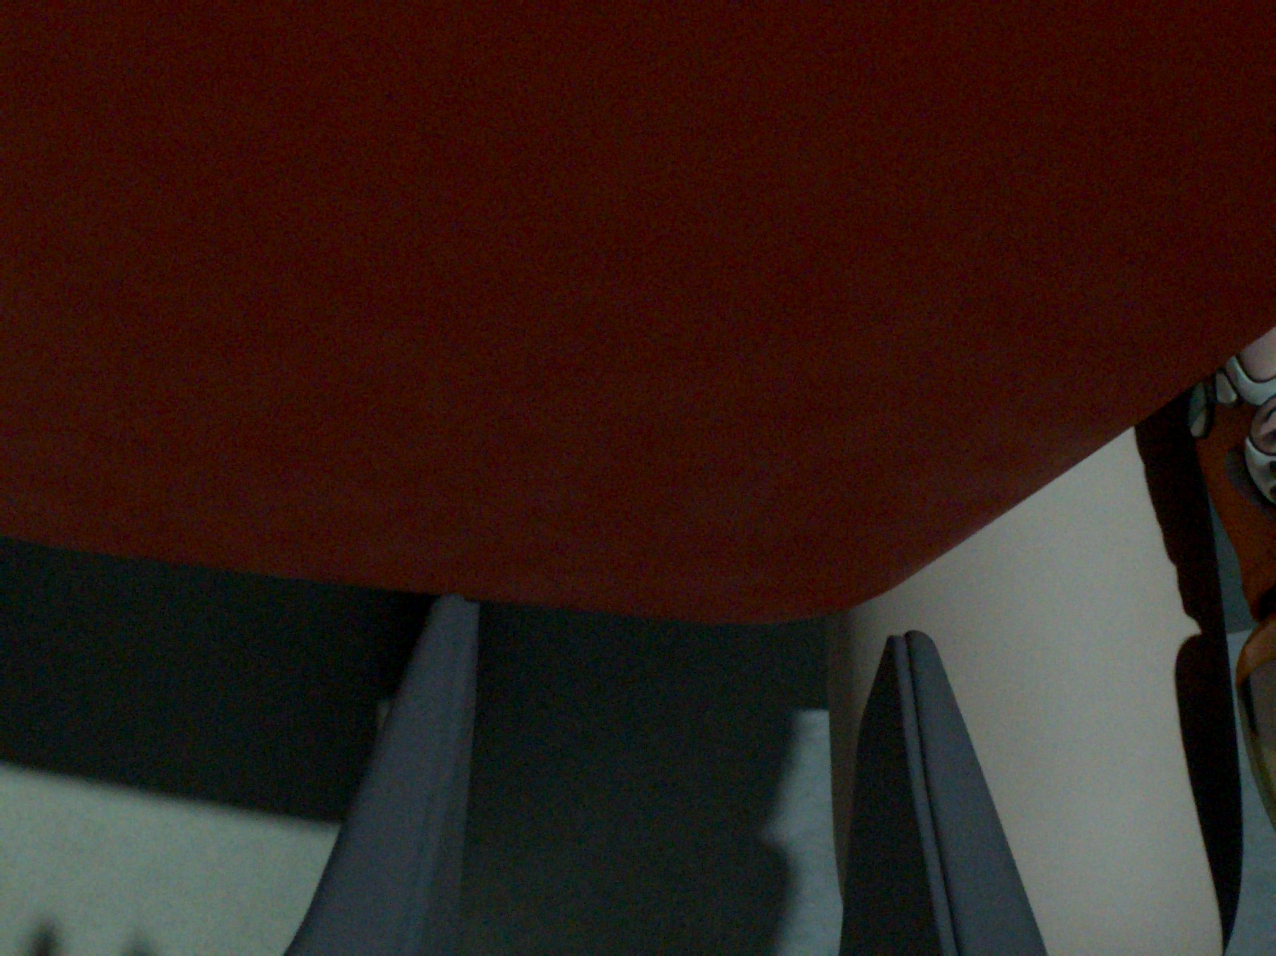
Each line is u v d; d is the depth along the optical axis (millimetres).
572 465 220
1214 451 291
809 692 743
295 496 231
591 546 250
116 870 635
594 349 187
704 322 181
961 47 133
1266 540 276
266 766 736
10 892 581
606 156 149
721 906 722
